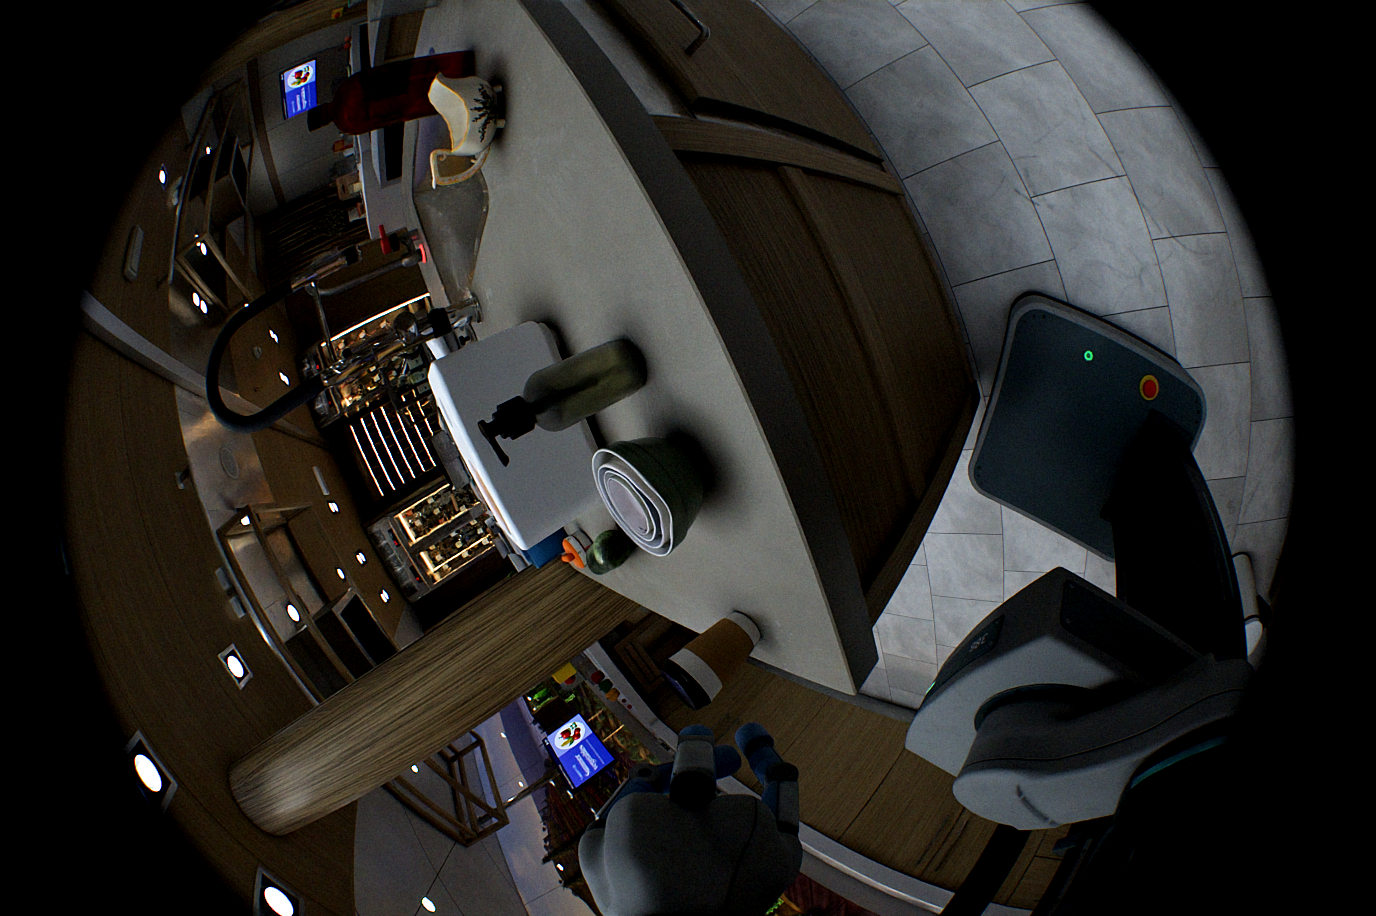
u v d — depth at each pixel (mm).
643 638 3316
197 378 921
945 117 473
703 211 237
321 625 1439
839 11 411
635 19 232
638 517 332
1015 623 208
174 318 658
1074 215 378
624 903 82
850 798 1217
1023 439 570
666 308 255
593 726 2924
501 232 384
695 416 293
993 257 602
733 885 87
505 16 164
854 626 306
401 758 646
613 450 281
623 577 675
